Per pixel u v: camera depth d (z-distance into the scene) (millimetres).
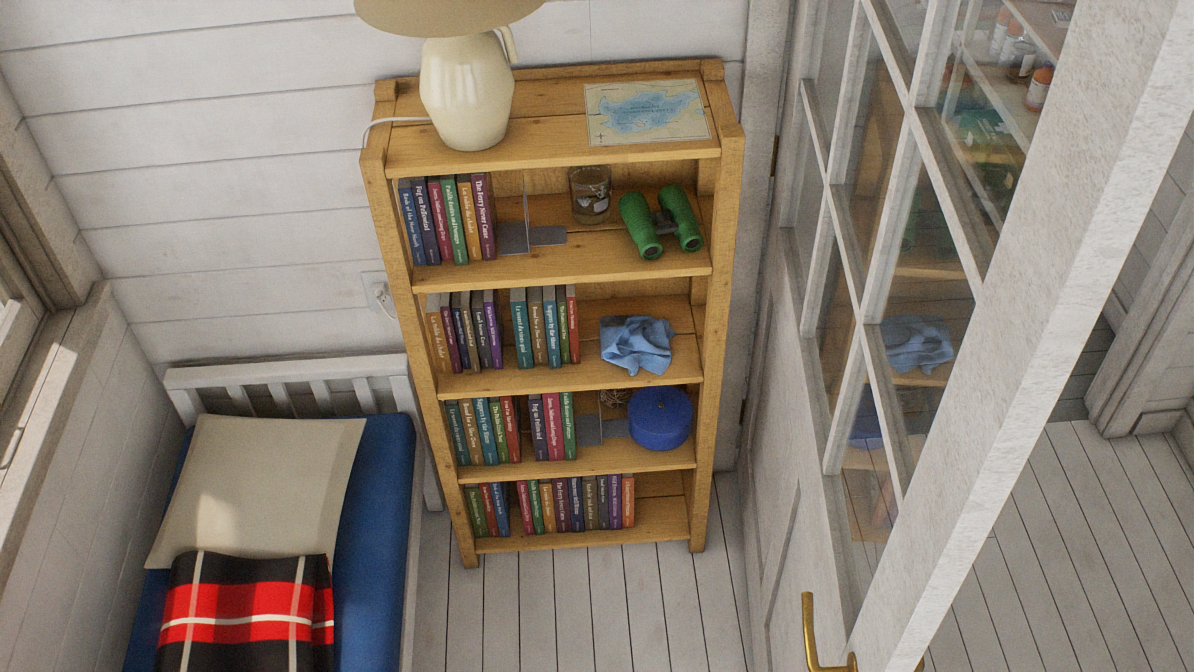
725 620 2270
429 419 1945
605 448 2154
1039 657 2160
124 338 2032
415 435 2204
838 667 1172
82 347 1751
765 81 1697
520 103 1607
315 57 1623
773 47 1647
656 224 1773
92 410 1865
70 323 1792
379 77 1661
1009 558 2353
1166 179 2574
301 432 2011
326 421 2053
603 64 1652
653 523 2367
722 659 2200
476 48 1393
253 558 1832
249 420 2047
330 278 2001
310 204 1855
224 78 1637
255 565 1785
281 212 1867
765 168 1840
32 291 1755
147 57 1593
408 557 2018
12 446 1577
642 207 1729
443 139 1511
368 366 2096
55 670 1628
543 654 2223
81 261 1824
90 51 1574
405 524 2002
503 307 2057
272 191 1825
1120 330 2488
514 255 1724
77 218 1835
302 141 1747
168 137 1716
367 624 1802
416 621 2291
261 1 1537
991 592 2289
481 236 1673
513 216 1803
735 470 2582
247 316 2067
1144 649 2155
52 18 1521
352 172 1806
